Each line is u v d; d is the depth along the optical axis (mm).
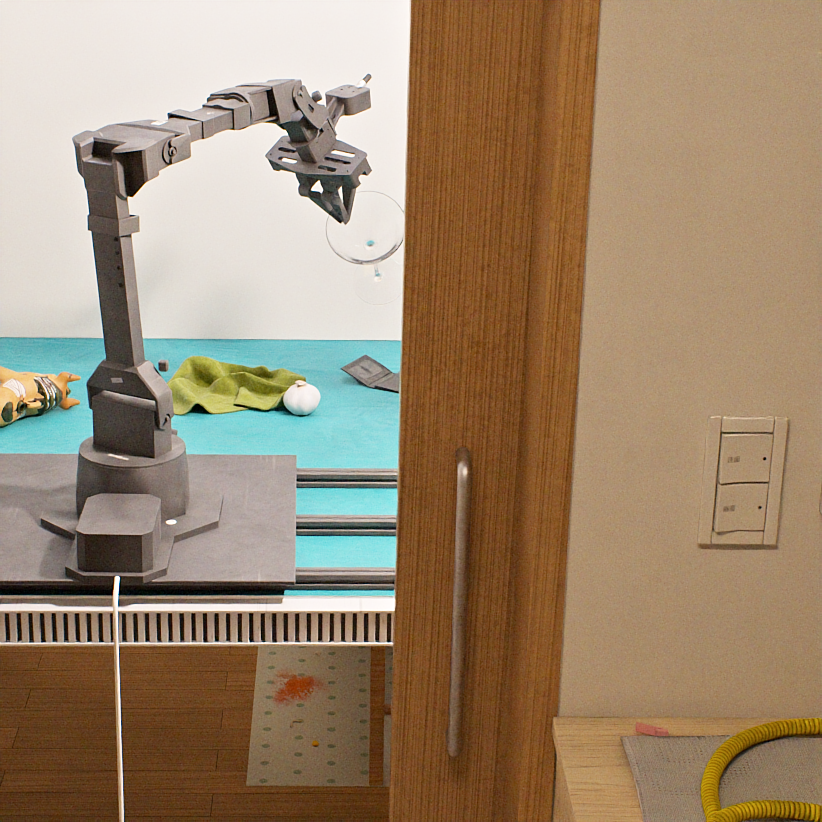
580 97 1533
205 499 2247
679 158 1559
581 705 1733
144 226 2879
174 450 2194
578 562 1683
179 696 3642
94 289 2909
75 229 2875
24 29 2768
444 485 1796
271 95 2295
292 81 2319
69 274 2899
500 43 1653
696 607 1703
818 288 1602
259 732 3516
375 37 2797
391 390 2734
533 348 1679
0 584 2046
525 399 1743
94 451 2184
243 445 2517
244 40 2789
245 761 3421
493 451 1786
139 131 2090
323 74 2812
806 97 1545
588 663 1719
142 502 2118
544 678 1716
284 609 2061
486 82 1664
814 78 1540
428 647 1855
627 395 1630
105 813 3247
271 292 2925
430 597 1836
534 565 1676
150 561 2054
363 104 2422
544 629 1699
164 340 2934
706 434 1640
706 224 1580
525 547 1728
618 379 1625
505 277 1727
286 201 2876
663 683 1728
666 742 1677
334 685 3696
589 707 1734
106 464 2147
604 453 1648
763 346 1619
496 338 1747
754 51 1531
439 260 1719
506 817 1878
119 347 2139
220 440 2532
